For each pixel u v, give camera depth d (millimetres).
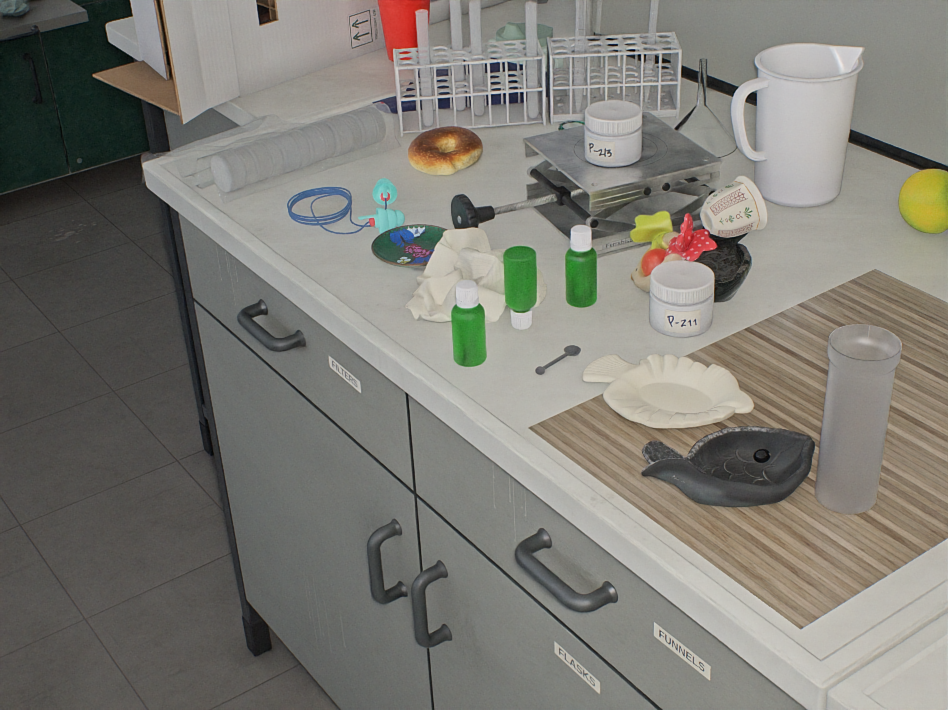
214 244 1763
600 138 1514
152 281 3422
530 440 1237
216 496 2660
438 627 1585
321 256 1560
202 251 1810
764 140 1591
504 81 1857
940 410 1246
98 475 2736
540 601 1347
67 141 3721
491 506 1364
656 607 1171
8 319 3290
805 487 1159
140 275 3453
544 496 1204
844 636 1009
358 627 1812
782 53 1611
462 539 1448
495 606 1437
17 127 3623
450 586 1516
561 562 1284
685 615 1137
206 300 1865
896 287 1440
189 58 1886
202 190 1728
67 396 2988
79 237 3652
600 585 1238
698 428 1239
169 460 2769
